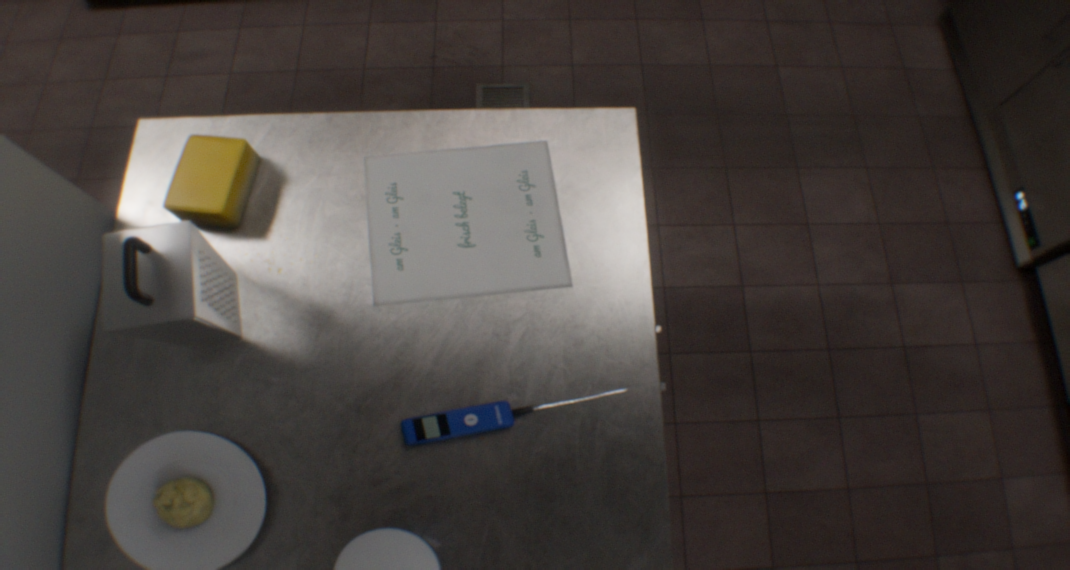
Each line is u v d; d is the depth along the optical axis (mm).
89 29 2145
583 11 2167
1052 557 1588
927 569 1583
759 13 2174
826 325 1806
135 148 991
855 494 1650
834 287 1844
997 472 1667
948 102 2063
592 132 1004
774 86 2073
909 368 1765
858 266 1866
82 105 2037
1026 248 1815
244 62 2092
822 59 2112
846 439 1699
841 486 1658
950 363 1770
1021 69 1750
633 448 845
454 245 939
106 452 834
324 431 849
